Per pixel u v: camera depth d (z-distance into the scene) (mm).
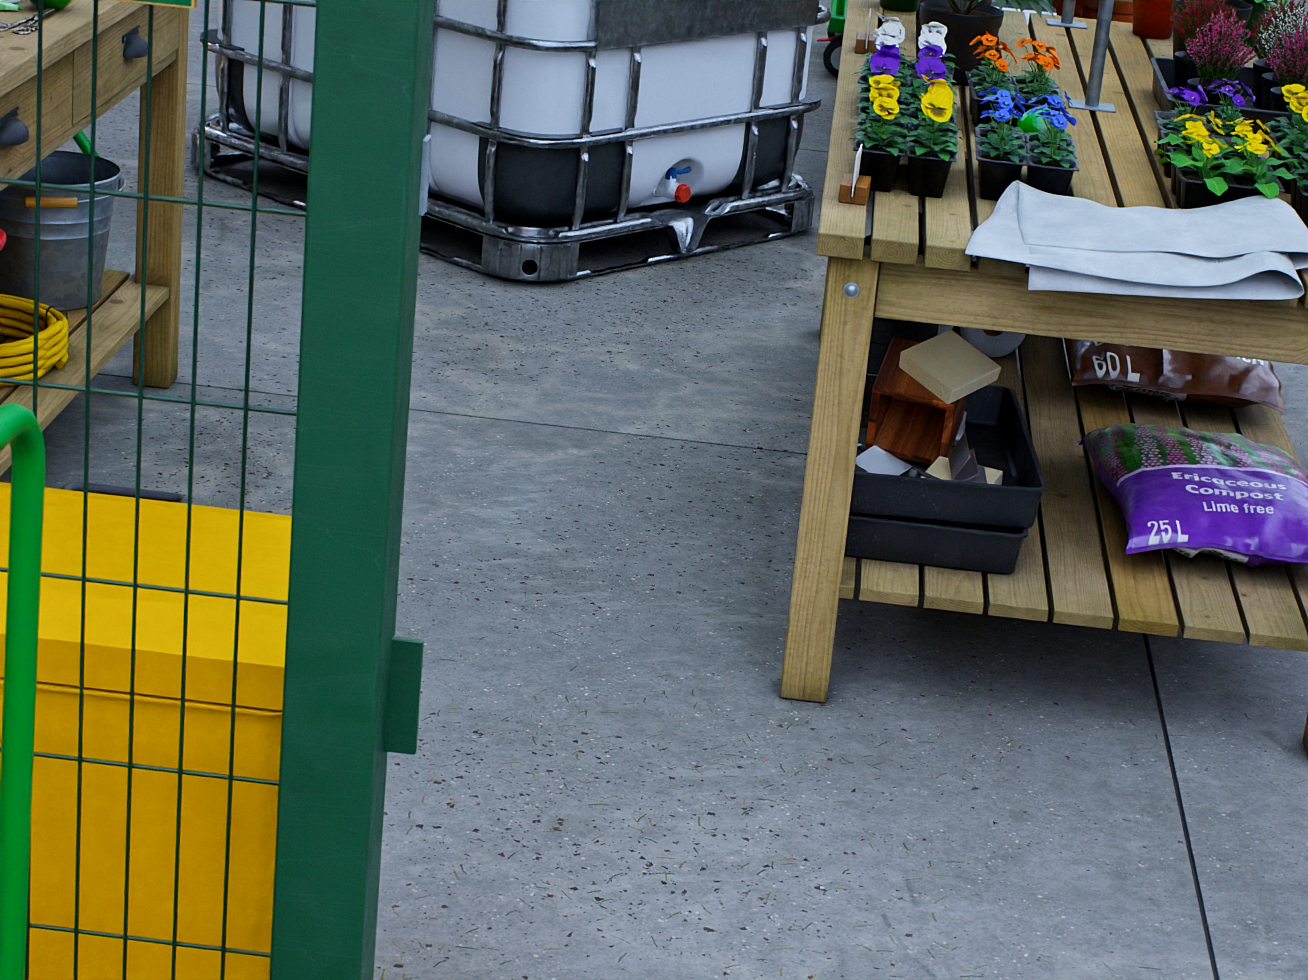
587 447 5061
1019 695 4169
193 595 2796
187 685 2721
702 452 5092
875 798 3794
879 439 4344
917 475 4146
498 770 3772
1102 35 4749
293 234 6258
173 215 5049
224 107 6589
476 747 3834
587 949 3335
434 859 3515
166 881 2811
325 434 2485
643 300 6004
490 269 6034
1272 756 4041
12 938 2372
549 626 4259
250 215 6380
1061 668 4282
